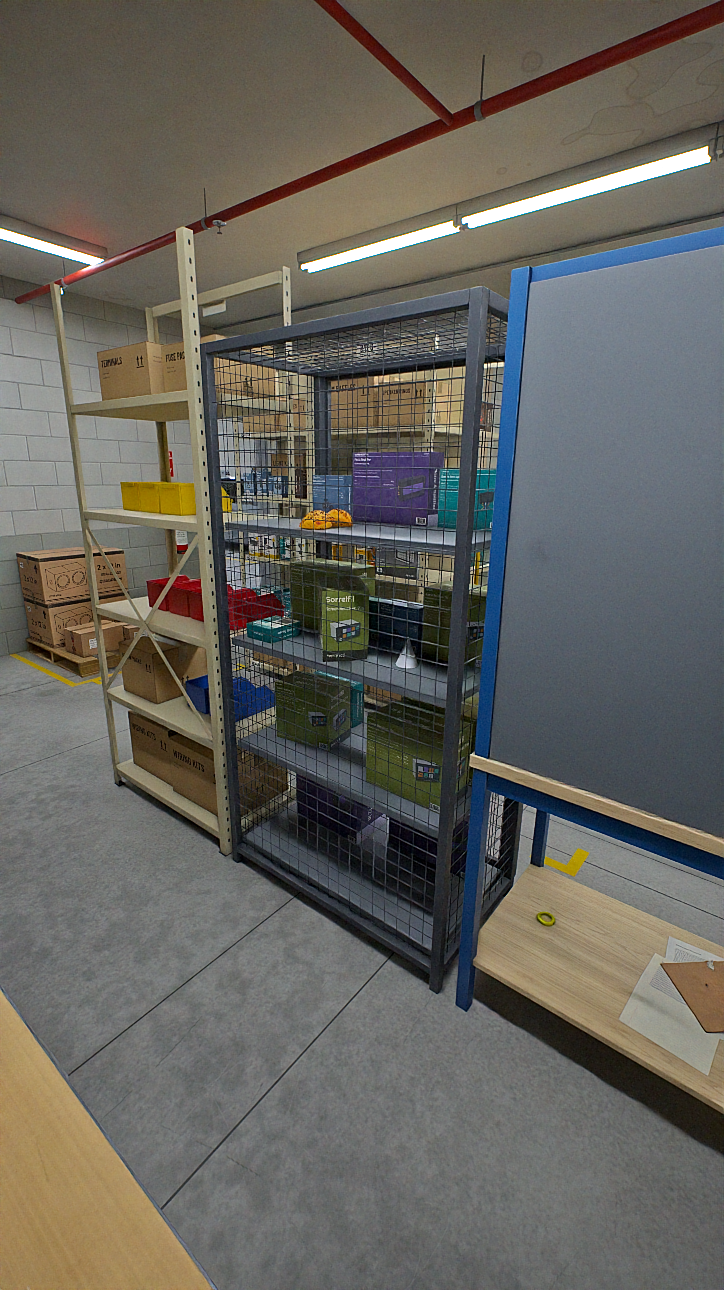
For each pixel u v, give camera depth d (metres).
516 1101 1.460
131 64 2.054
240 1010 1.696
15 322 4.464
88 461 5.105
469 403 1.269
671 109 2.266
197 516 1.985
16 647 4.922
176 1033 1.625
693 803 1.168
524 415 1.210
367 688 3.829
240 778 2.427
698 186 2.866
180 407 2.090
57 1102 0.618
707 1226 1.222
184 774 2.568
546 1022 1.672
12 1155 0.570
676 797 1.186
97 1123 0.602
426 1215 1.234
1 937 1.948
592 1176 1.306
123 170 2.786
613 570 1.166
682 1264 1.163
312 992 1.758
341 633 1.792
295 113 2.324
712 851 1.154
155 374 2.214
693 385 1.012
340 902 2.127
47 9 1.813
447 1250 1.179
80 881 2.217
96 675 4.422
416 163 2.687
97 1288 0.479
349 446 4.009
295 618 2.235
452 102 2.241
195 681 2.592
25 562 4.631
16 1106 0.614
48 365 4.705
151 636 2.354
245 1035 1.622
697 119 2.328
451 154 2.607
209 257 3.913
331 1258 1.165
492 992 1.766
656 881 2.259
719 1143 1.374
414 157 2.636
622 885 2.234
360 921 1.924
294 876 2.133
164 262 4.019
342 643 1.802
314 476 2.147
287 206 3.142
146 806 2.715
